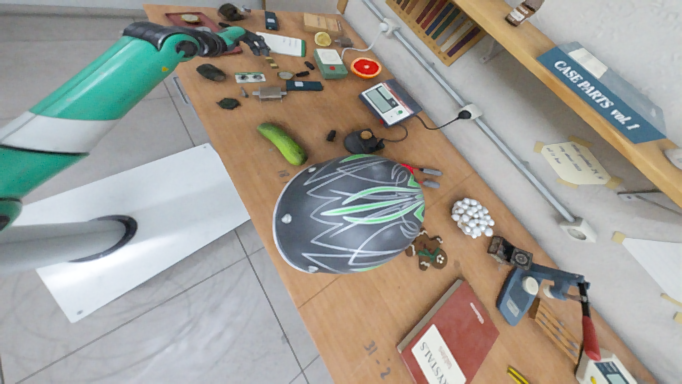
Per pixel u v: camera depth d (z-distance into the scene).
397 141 0.698
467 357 0.431
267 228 0.437
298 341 0.896
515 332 0.517
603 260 0.578
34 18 1.174
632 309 0.574
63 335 0.696
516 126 0.605
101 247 0.611
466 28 0.587
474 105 0.668
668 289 0.495
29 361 0.651
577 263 0.637
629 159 0.301
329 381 0.868
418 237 0.543
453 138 0.800
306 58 0.749
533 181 0.608
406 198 0.351
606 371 0.514
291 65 0.704
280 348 0.865
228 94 0.563
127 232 0.687
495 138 0.645
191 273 0.883
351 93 0.742
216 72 0.544
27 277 0.729
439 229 0.588
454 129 0.779
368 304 0.434
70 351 0.686
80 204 0.690
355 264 0.293
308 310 0.393
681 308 0.493
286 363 0.850
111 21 1.335
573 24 0.433
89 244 0.559
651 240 0.481
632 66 0.397
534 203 0.661
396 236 0.316
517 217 0.731
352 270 0.302
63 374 0.661
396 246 0.320
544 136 0.560
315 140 0.589
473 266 0.568
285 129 0.572
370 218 0.299
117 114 0.325
